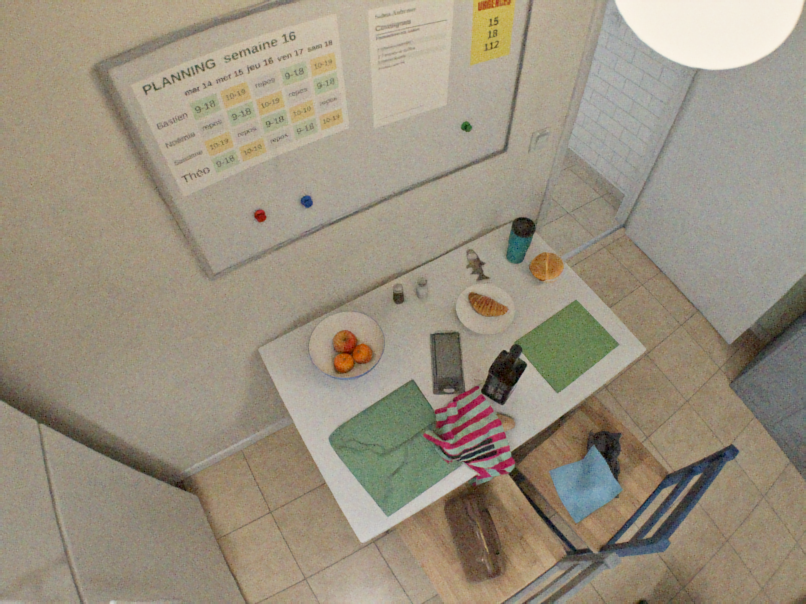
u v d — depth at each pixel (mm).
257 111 831
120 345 1091
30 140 605
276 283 1278
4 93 521
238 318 1296
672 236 2298
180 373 1327
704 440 1922
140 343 1131
